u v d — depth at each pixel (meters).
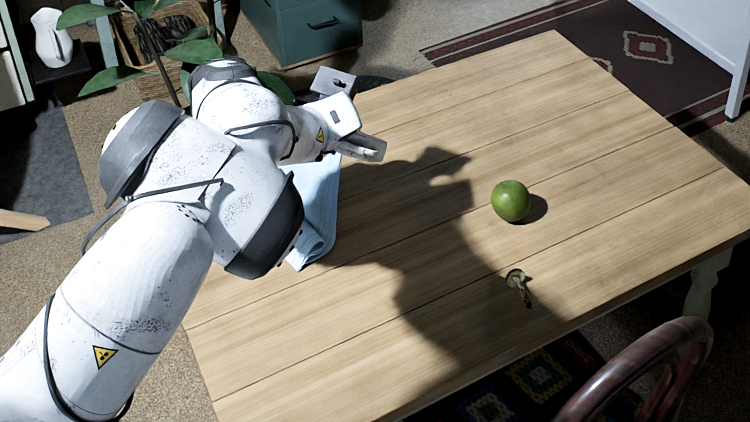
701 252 1.478
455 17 3.529
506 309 1.376
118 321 0.734
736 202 1.580
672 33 3.418
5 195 2.645
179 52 1.841
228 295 1.399
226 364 1.290
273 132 0.935
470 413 1.507
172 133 0.846
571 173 1.646
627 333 2.219
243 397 1.243
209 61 1.258
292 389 1.254
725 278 2.232
